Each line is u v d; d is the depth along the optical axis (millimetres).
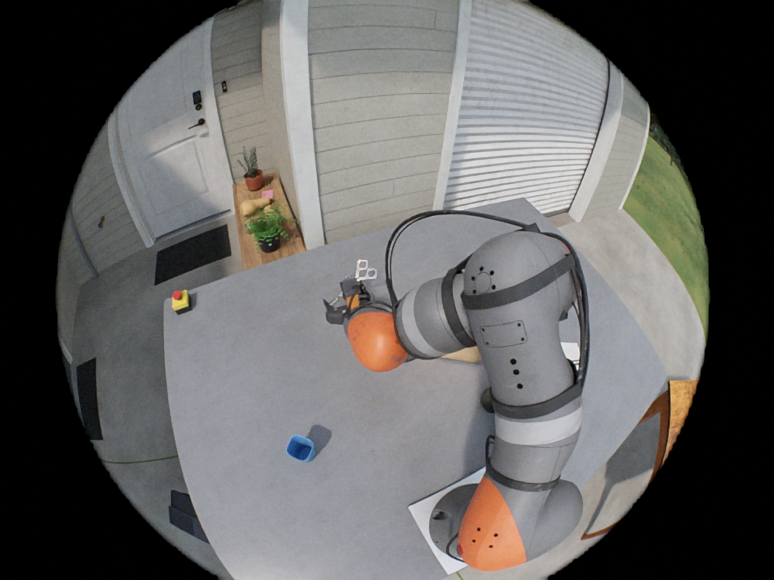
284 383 932
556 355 334
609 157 2160
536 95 1573
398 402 913
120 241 2108
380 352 641
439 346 517
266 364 968
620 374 954
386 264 672
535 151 1992
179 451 745
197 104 1745
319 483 748
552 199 2572
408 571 582
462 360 992
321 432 844
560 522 314
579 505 340
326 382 944
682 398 791
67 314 1591
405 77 1109
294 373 956
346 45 904
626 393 900
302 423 857
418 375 970
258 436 819
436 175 1621
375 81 1080
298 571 559
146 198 2069
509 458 364
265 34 1237
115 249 2121
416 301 528
